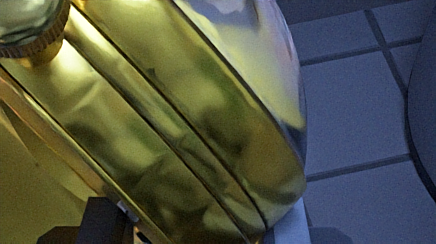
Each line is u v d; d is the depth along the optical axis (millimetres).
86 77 152
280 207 175
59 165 219
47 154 220
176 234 161
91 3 153
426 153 1286
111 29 153
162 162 156
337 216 1287
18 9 129
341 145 1347
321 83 1403
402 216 1286
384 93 1392
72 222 220
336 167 1328
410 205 1295
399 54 1429
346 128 1361
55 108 151
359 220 1284
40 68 151
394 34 1450
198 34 155
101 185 178
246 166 163
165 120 155
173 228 160
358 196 1303
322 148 1344
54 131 151
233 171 162
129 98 153
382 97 1389
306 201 1300
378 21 1463
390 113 1374
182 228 161
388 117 1370
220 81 156
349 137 1353
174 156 156
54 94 151
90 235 182
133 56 153
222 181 162
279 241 179
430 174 1288
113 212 191
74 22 152
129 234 194
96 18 153
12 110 218
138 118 154
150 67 153
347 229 1277
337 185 1313
